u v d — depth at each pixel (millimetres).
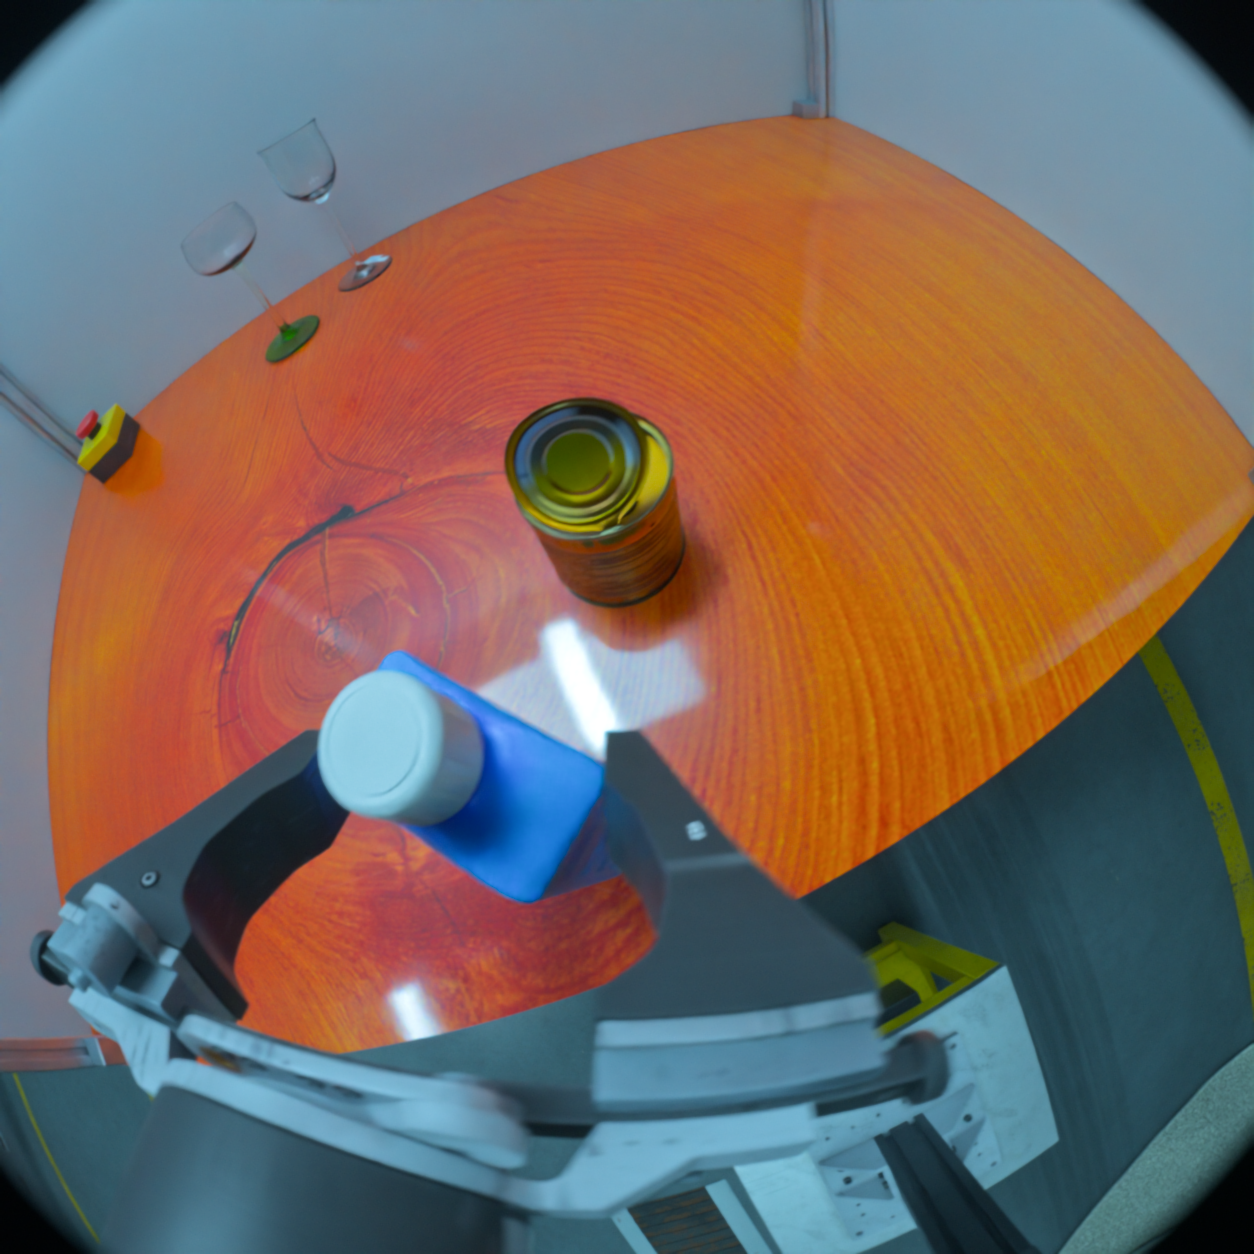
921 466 306
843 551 295
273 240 475
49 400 434
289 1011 247
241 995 80
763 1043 62
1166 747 827
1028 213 385
